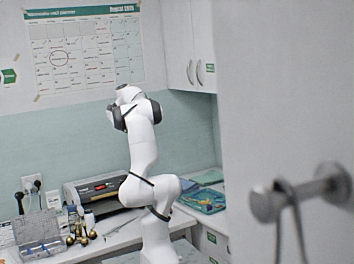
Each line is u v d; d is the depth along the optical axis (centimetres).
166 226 192.5
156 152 190.6
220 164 338.8
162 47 311.7
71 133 288.9
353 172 27.8
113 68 297.0
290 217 33.6
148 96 310.8
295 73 30.5
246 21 33.8
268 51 32.3
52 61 278.1
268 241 36.4
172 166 326.6
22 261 222.0
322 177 28.7
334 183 28.7
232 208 39.9
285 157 32.8
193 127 330.7
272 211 25.8
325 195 29.6
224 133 38.9
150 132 189.8
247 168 37.0
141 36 303.4
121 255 213.2
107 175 294.2
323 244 31.2
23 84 272.0
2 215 275.3
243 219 38.8
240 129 36.8
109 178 287.3
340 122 28.0
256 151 35.6
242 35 34.4
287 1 29.9
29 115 275.3
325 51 28.0
